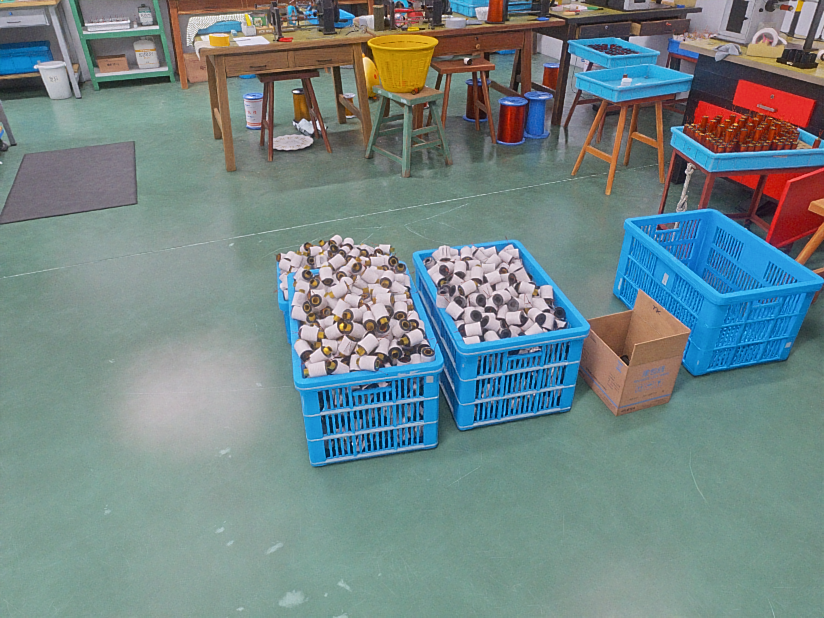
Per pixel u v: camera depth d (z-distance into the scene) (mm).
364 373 1665
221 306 2580
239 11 6054
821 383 2138
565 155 4056
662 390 2016
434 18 4000
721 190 3550
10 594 1512
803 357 2260
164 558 1591
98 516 1702
